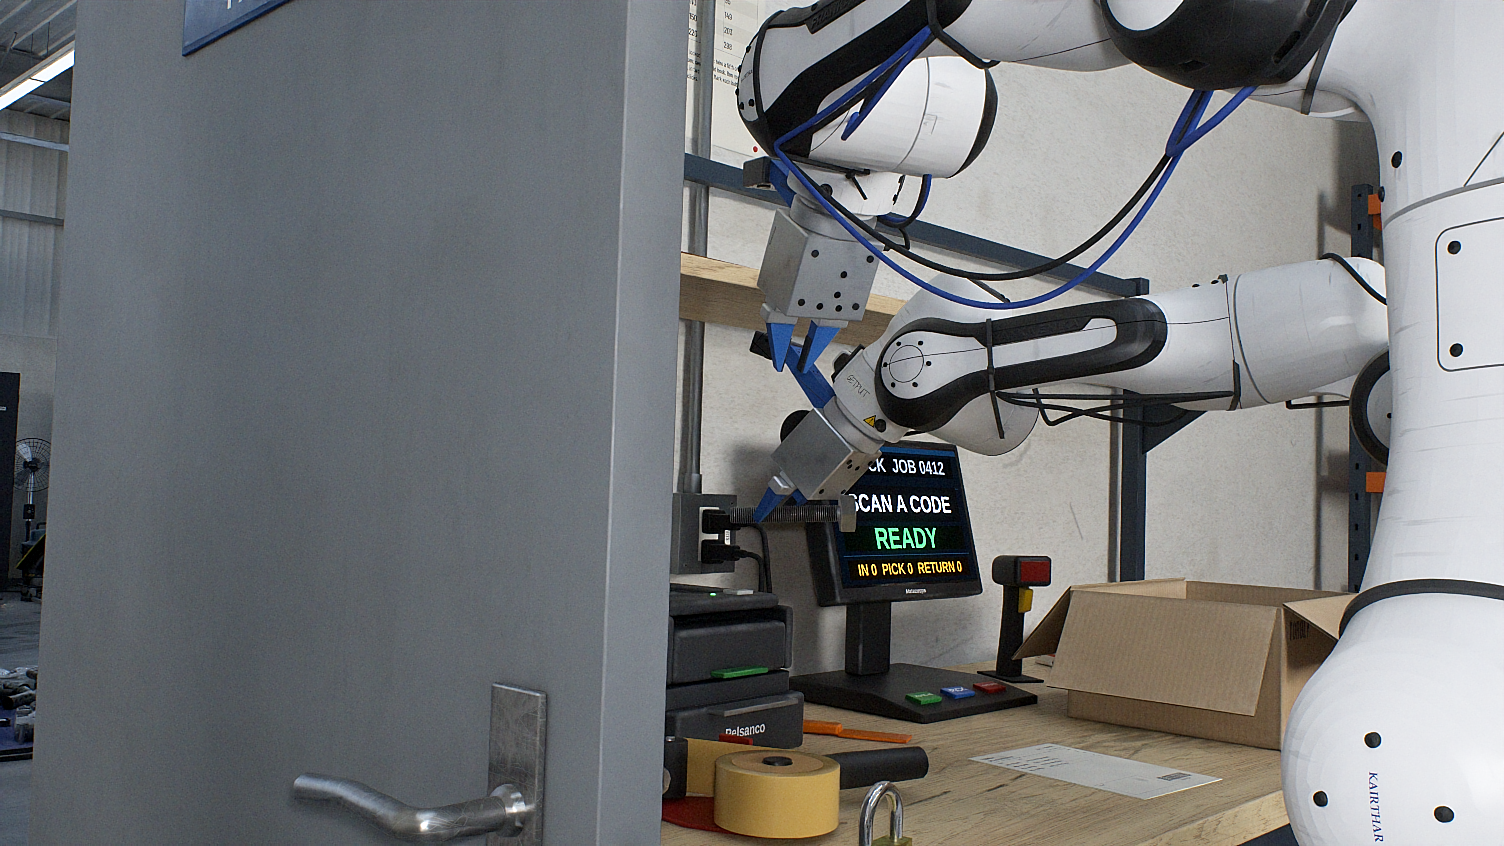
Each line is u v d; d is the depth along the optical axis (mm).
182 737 906
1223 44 488
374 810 594
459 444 678
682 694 1235
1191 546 2770
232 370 883
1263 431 3055
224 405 889
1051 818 1109
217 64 931
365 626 736
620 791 589
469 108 690
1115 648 1546
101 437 1055
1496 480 399
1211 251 2859
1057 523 2369
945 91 862
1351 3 471
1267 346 983
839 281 1026
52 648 1109
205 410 911
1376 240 3644
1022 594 1922
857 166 898
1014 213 2275
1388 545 425
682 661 1236
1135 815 1130
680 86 622
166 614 939
